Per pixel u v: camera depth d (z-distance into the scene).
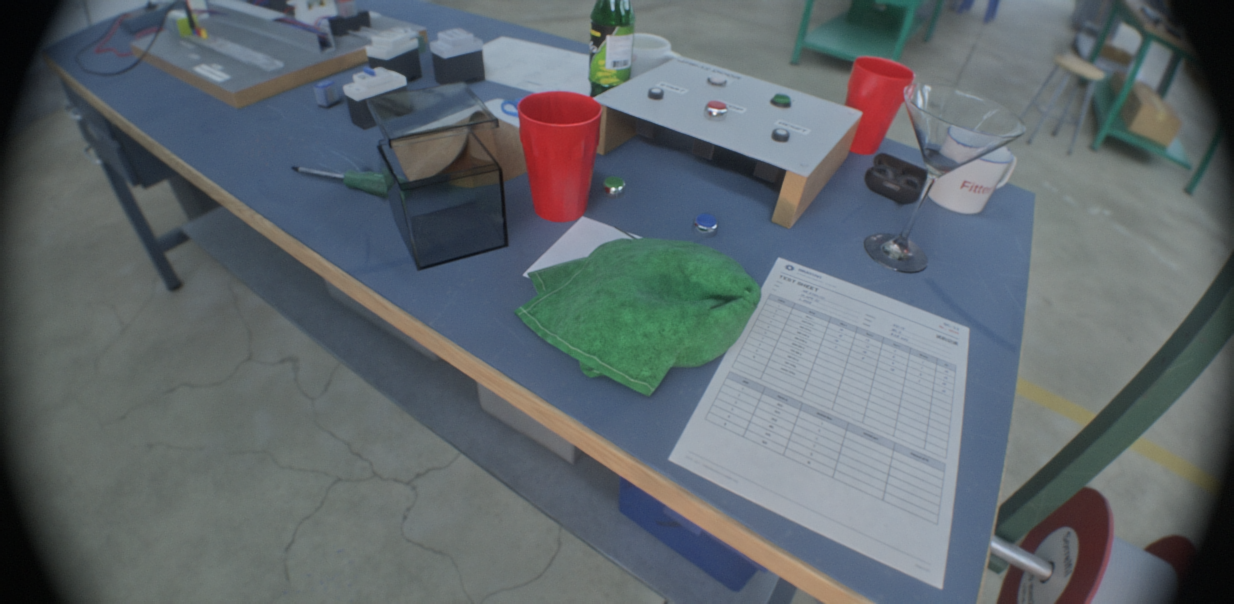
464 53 0.879
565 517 1.044
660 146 0.791
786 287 0.574
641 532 1.032
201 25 1.048
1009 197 0.765
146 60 0.968
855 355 0.508
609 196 0.679
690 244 0.555
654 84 0.768
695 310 0.455
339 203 0.636
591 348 0.458
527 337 0.499
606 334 0.459
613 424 0.436
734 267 0.492
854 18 3.927
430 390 1.241
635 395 0.459
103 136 1.085
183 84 0.886
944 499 0.402
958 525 0.387
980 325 0.552
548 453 1.144
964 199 0.699
